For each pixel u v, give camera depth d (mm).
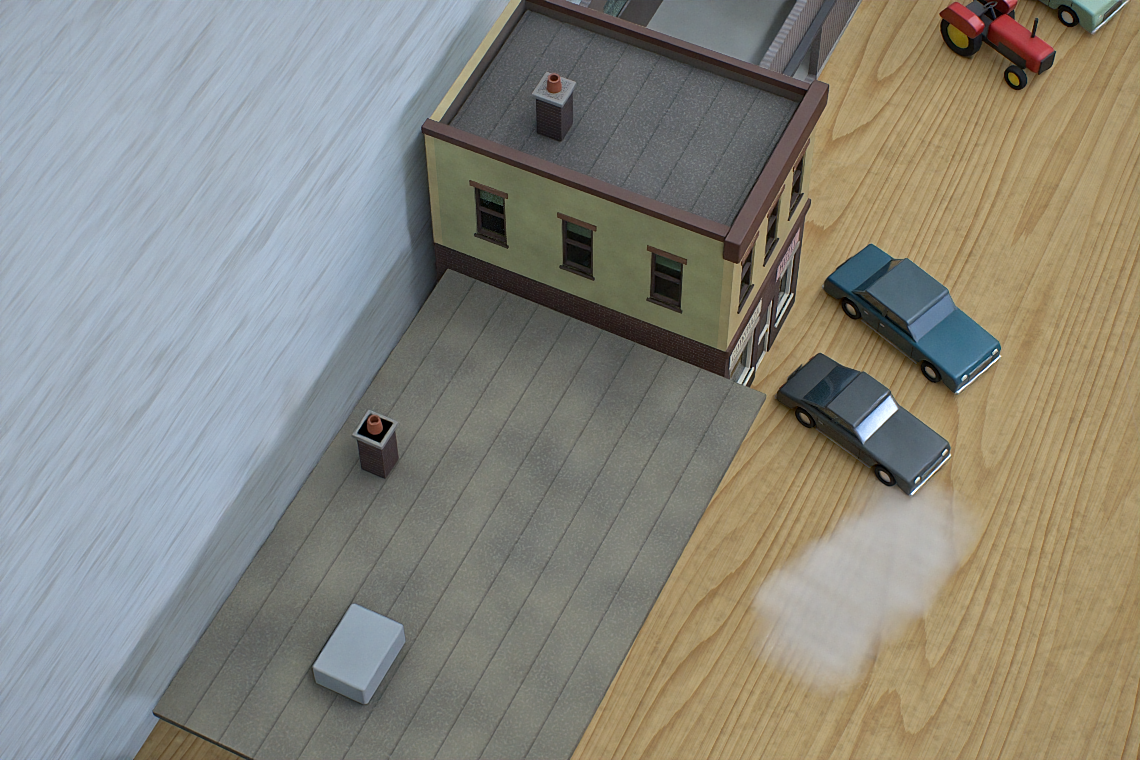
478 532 624
